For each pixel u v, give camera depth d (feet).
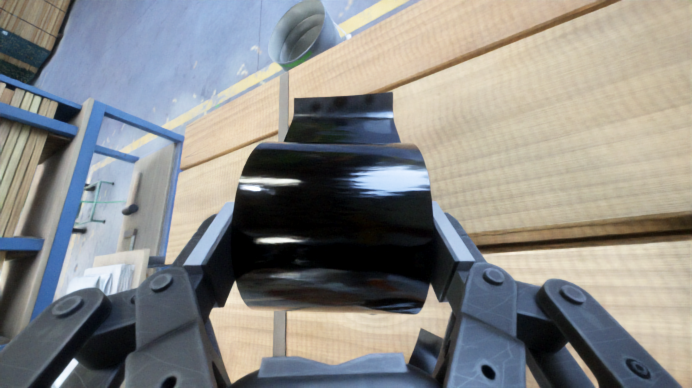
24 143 3.656
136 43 10.578
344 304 0.323
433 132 0.821
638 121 0.582
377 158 0.330
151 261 2.813
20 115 3.540
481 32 0.821
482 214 0.695
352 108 0.585
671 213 0.524
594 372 0.172
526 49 0.740
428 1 0.955
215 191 1.345
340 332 0.816
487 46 0.804
